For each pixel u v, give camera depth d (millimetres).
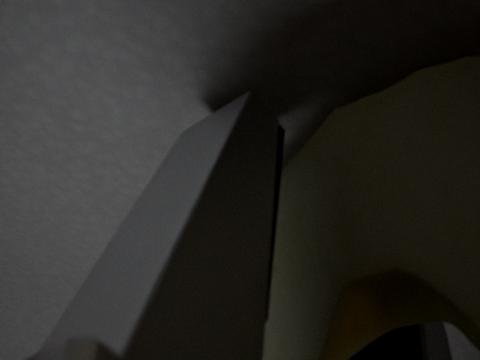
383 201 88
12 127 127
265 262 82
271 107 105
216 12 92
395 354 107
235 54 98
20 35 106
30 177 140
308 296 96
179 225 74
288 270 99
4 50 110
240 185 85
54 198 144
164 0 93
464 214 79
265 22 92
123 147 123
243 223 82
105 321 66
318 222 96
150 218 82
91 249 159
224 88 104
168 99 109
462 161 80
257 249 82
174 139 117
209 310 70
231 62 99
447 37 86
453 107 82
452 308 85
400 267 85
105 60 106
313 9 88
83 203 143
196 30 96
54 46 106
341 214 93
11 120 125
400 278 89
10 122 126
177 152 97
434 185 83
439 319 93
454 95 82
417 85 86
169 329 64
